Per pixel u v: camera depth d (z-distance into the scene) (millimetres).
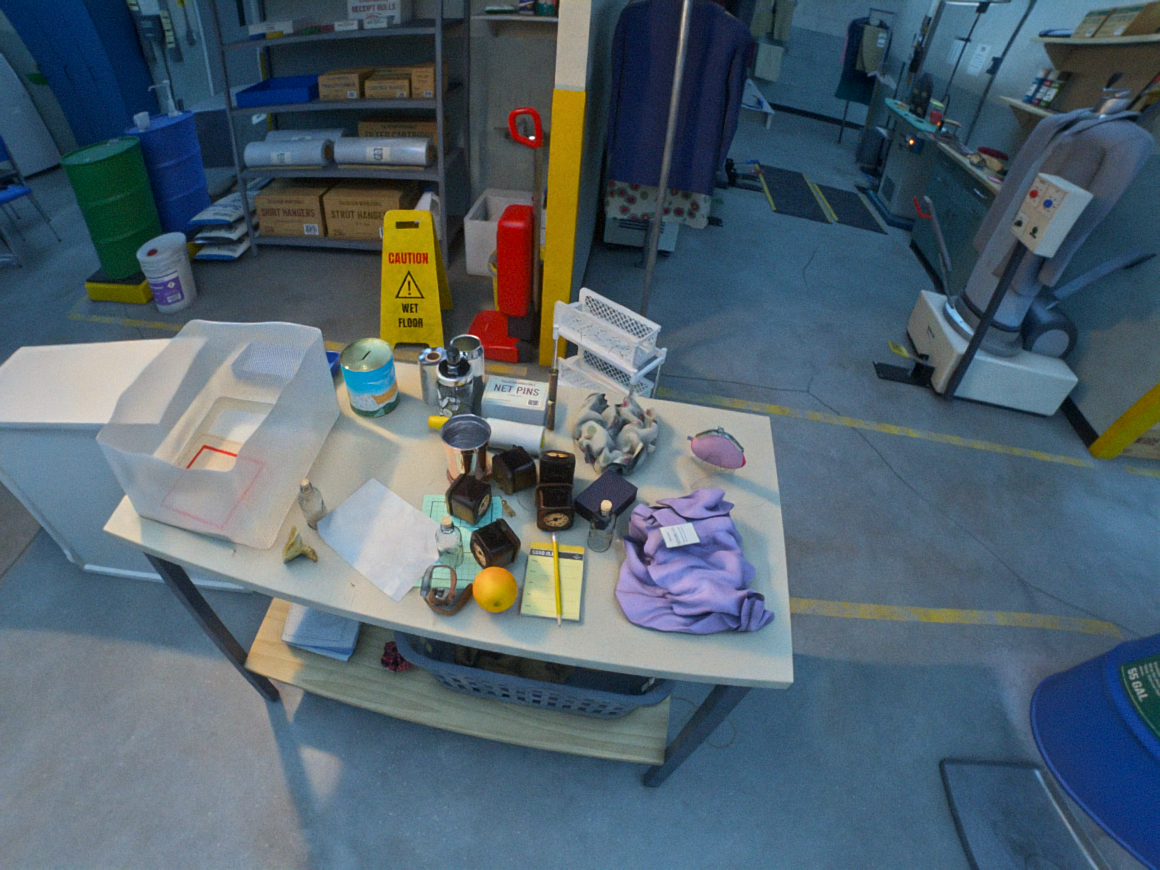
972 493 2192
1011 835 1238
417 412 1155
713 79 1844
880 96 5535
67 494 1432
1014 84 3226
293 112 3158
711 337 2895
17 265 3401
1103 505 2146
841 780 1373
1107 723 1241
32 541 1766
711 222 3900
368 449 1078
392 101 2626
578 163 2013
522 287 2449
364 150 2874
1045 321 2411
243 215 3250
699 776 1414
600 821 1322
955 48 3939
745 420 1182
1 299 3043
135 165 2654
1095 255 2508
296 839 1209
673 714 1555
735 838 1273
